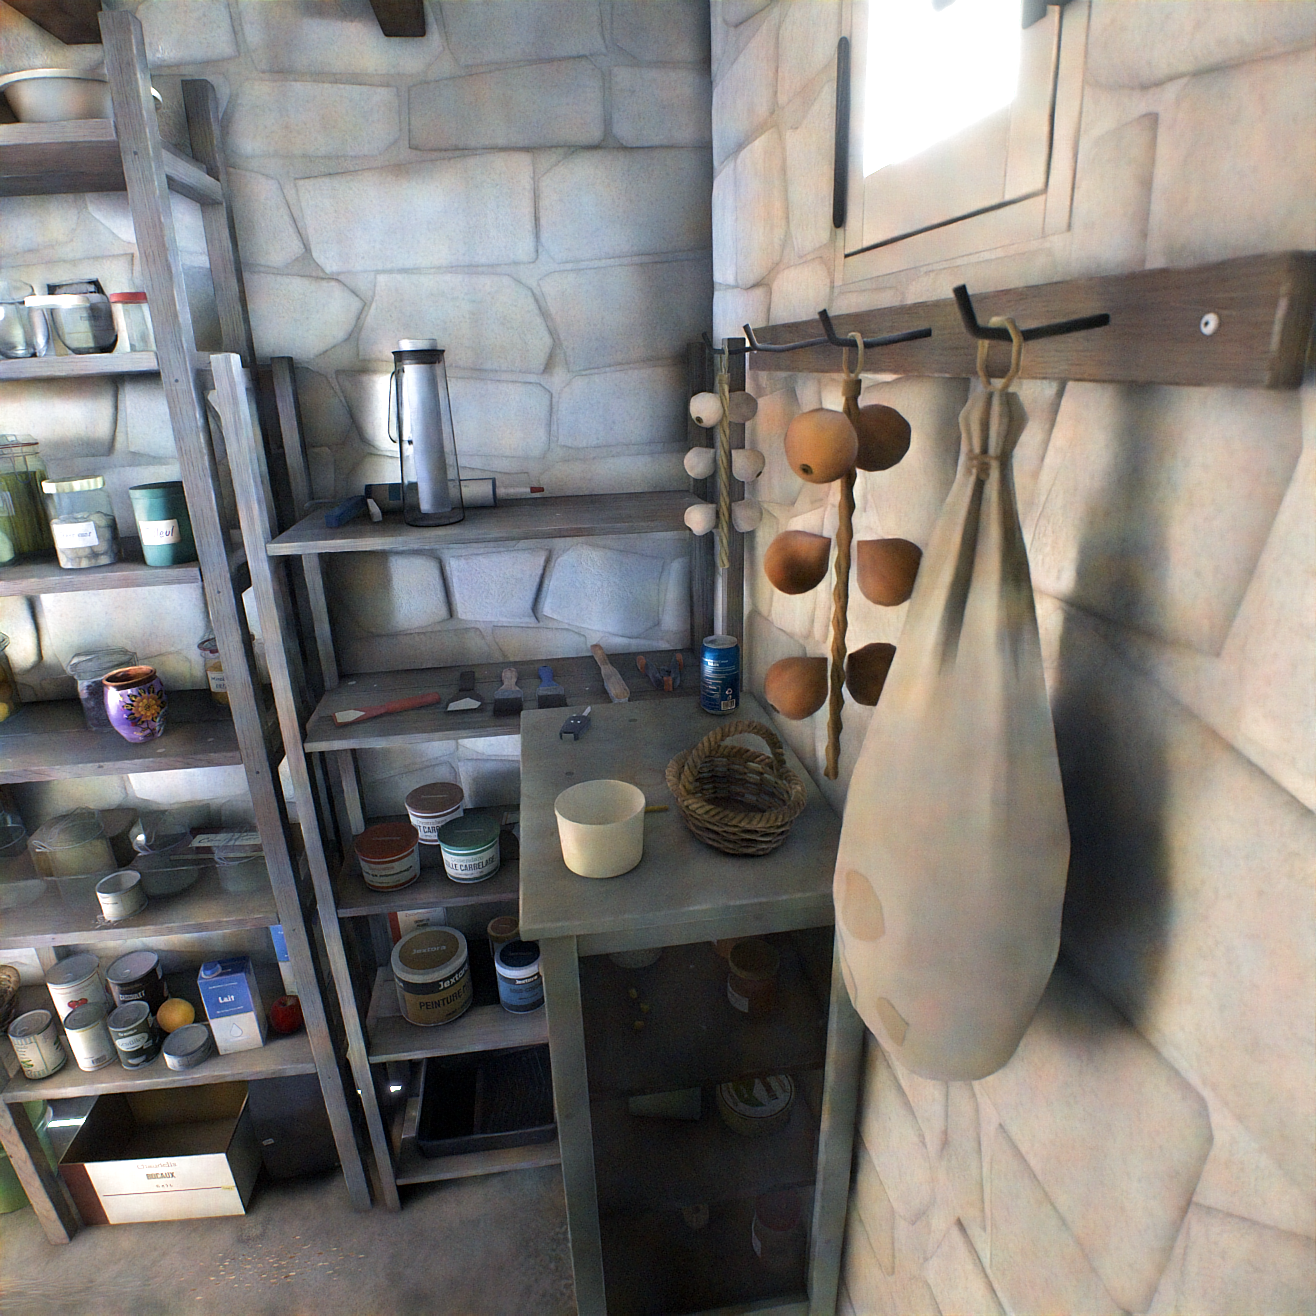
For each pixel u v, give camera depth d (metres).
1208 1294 0.451
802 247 1.016
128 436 1.468
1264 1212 0.421
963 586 0.478
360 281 1.446
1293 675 0.383
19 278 1.350
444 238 1.436
